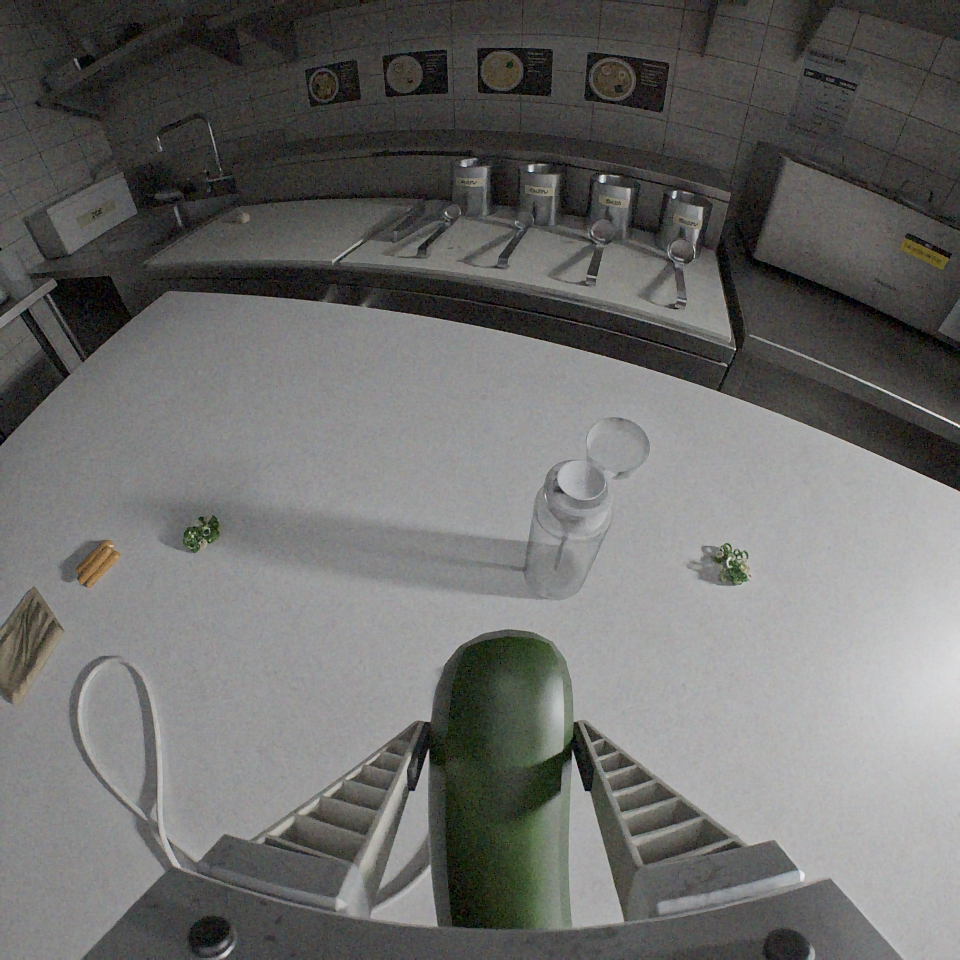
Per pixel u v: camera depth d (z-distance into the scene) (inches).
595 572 15.03
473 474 17.70
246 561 15.32
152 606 13.94
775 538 15.50
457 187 31.77
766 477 17.41
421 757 4.54
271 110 42.84
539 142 34.52
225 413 20.36
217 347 24.24
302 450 18.65
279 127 44.89
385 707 12.30
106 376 23.68
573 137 37.63
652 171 28.89
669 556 15.29
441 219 33.34
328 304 26.33
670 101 30.64
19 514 16.47
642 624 13.77
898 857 7.44
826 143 26.59
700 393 20.73
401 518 16.50
